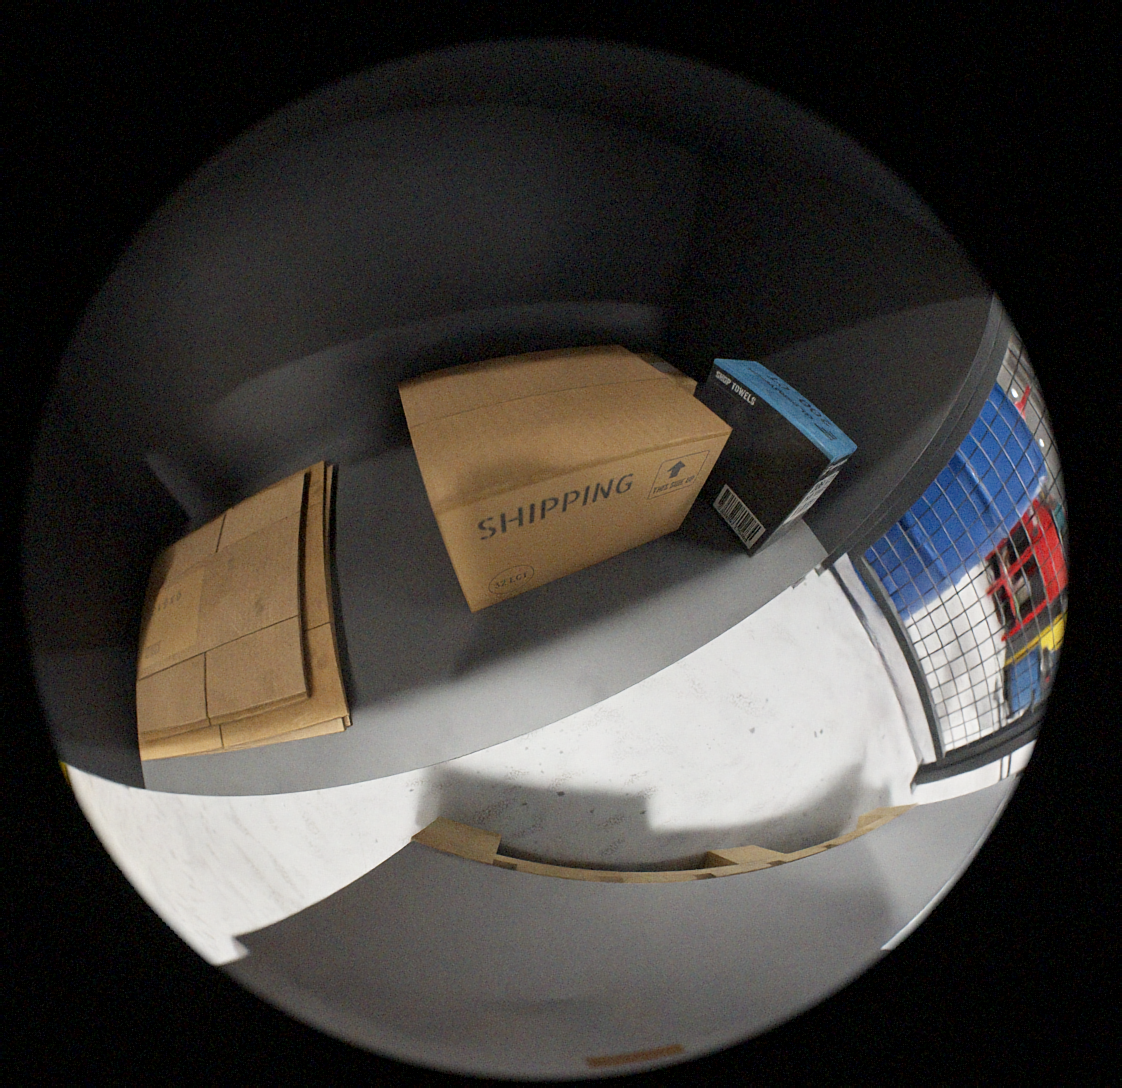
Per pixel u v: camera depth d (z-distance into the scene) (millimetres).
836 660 524
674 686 512
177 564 376
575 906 179
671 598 440
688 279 537
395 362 529
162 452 331
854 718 443
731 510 491
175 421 316
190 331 218
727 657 540
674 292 587
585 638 406
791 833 332
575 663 388
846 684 490
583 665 387
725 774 421
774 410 340
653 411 333
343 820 350
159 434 300
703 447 338
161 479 365
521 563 370
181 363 247
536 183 301
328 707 312
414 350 526
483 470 266
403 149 165
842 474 421
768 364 480
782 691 497
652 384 372
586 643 402
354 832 341
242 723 275
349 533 479
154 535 422
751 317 455
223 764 248
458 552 301
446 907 141
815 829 323
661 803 402
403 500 519
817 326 333
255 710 284
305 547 432
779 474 375
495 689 366
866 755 387
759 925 95
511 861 273
